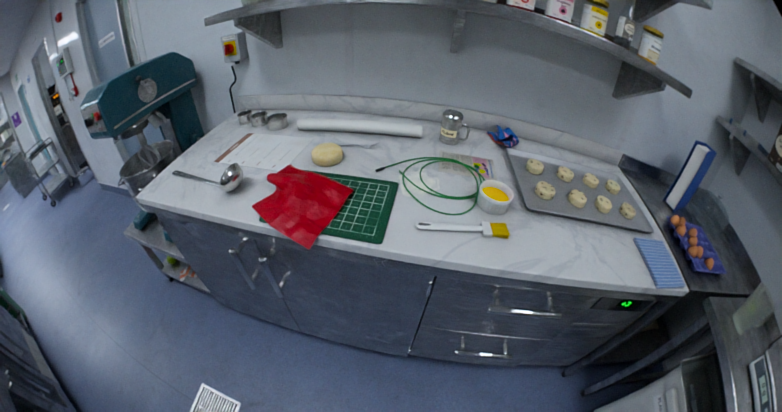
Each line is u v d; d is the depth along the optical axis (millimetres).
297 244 624
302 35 892
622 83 656
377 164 784
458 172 765
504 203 604
